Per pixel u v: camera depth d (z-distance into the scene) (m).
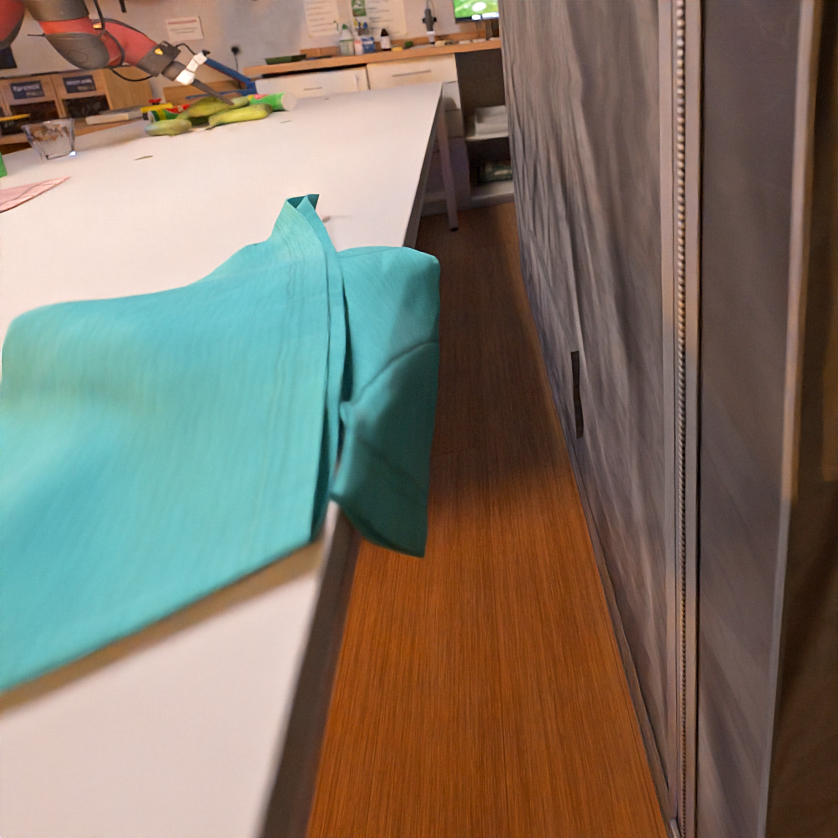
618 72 0.342
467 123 2.154
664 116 0.241
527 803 0.427
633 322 0.365
